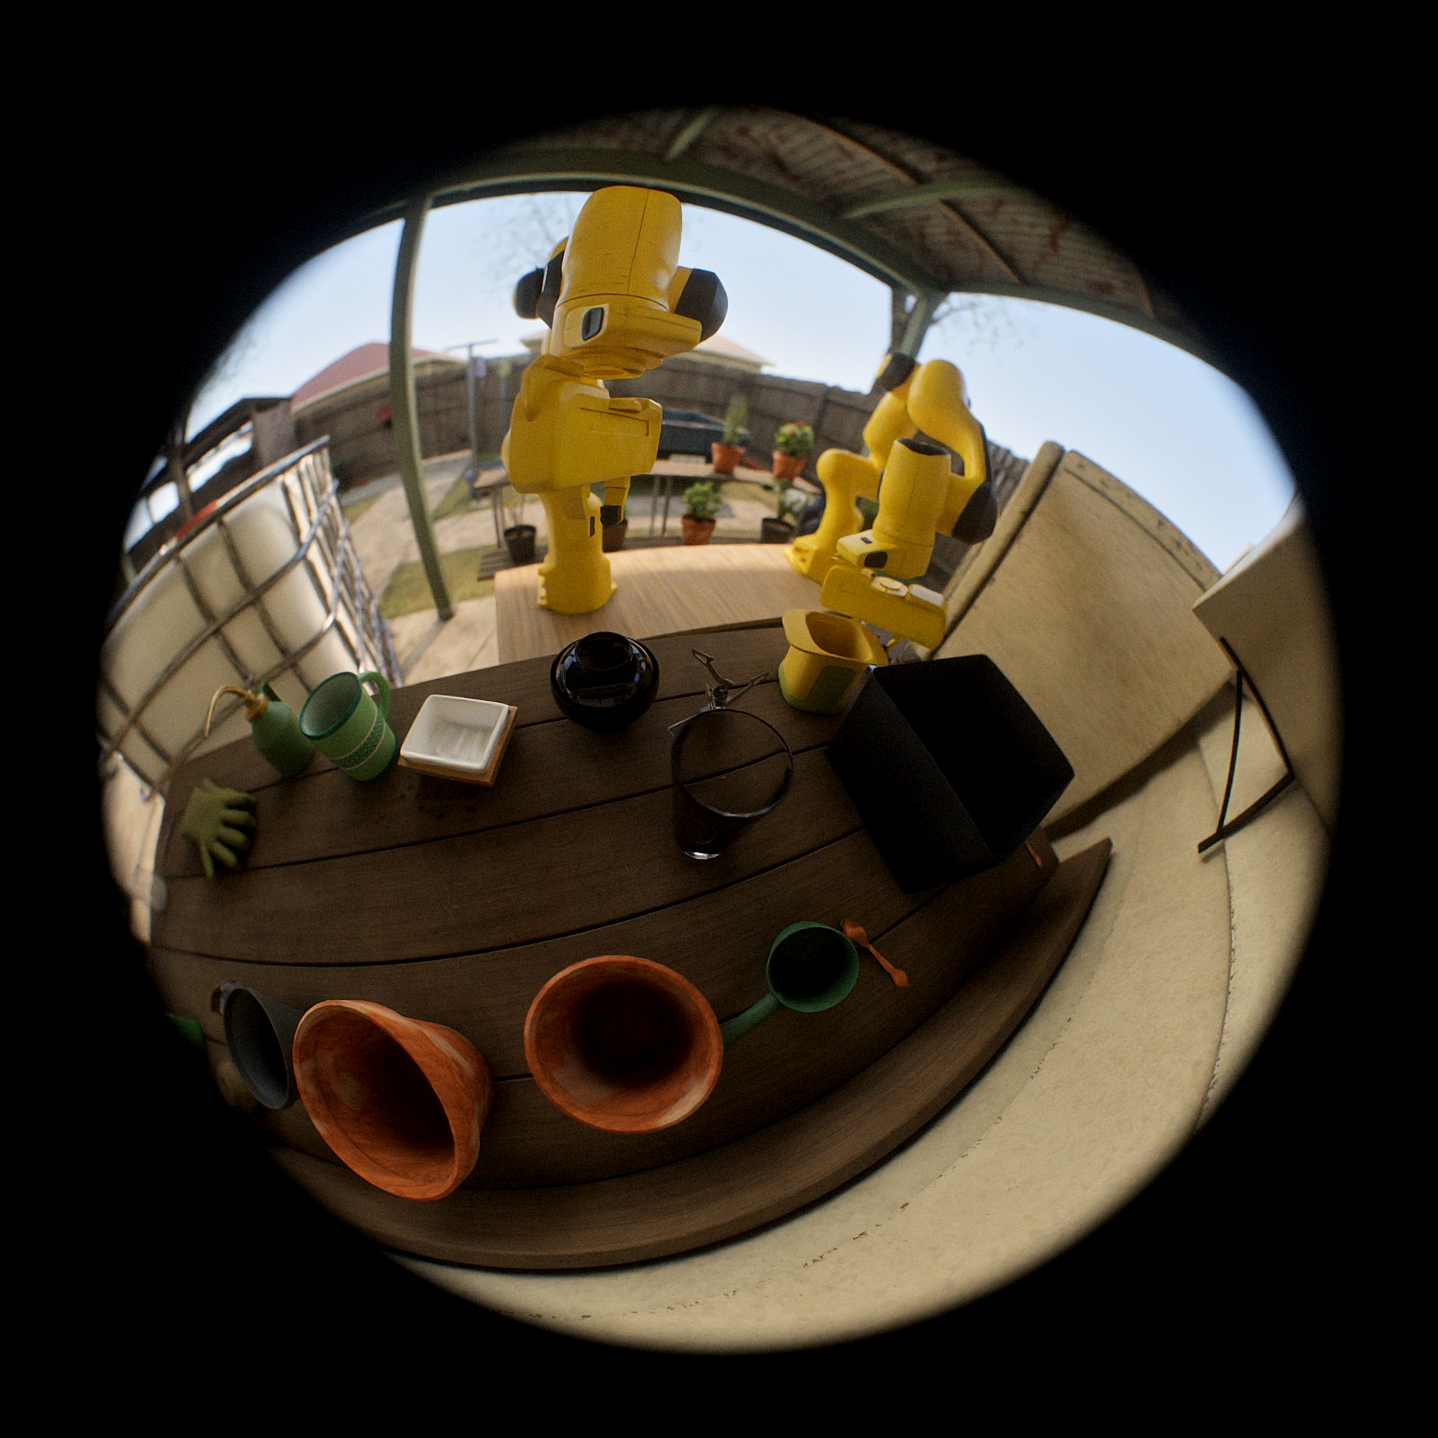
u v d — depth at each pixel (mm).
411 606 1612
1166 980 76
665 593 790
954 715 511
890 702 327
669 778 392
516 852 305
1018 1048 157
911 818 328
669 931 295
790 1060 234
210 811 136
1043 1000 192
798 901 335
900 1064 210
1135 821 342
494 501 1153
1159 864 192
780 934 287
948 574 2941
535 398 127
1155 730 355
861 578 463
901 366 403
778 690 513
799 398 3907
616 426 207
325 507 545
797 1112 199
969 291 620
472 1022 197
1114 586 386
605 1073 179
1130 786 474
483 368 2277
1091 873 294
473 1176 90
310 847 221
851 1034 254
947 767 449
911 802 325
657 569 852
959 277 593
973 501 344
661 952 282
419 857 270
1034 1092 94
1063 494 417
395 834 273
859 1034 255
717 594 829
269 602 345
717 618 767
